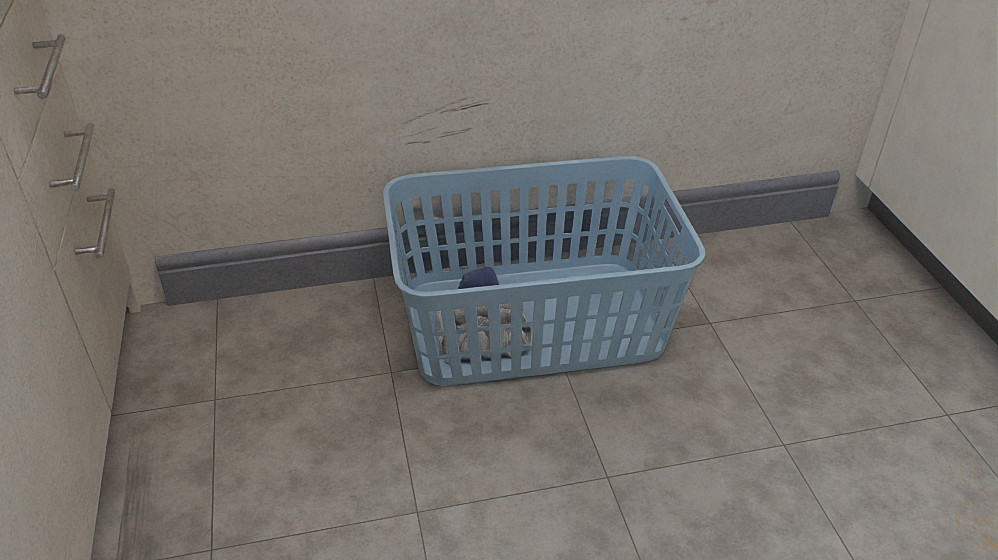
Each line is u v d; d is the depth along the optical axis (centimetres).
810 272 196.2
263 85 161.7
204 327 180.9
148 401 165.3
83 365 137.6
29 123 128.0
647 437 159.6
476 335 159.6
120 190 168.5
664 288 177.0
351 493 149.7
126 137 162.1
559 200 186.0
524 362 173.5
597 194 186.8
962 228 175.0
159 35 151.8
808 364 174.2
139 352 175.2
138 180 168.0
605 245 194.4
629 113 183.3
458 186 180.1
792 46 181.9
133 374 170.6
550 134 182.2
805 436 160.1
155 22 150.3
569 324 182.1
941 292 191.3
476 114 175.4
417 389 168.2
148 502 148.0
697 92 183.8
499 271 193.4
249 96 162.4
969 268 174.6
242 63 158.2
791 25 178.7
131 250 177.3
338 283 192.0
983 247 170.0
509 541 142.8
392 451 156.7
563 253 200.7
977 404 166.4
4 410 104.3
